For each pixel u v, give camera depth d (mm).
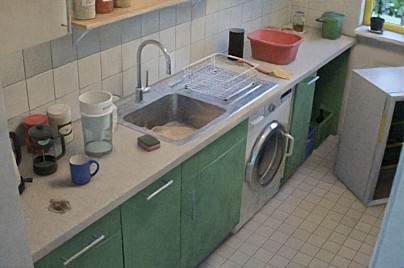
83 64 2338
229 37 3190
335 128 4291
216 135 2375
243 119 2568
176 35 2892
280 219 3247
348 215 3304
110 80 2534
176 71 3003
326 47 3616
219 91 2804
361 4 3773
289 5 4070
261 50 3228
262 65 3201
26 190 1872
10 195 1330
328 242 3050
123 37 2516
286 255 2934
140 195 2028
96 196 1865
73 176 1910
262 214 3289
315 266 2853
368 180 3328
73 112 2378
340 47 3638
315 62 3306
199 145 2267
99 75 2454
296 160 3551
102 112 2015
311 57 3394
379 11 3662
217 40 3289
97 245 1880
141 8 2247
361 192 3411
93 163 2071
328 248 2999
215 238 2780
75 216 1750
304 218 3263
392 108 3026
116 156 2130
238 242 3028
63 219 1730
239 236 3080
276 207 3364
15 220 1372
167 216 2261
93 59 2384
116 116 2322
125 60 2584
